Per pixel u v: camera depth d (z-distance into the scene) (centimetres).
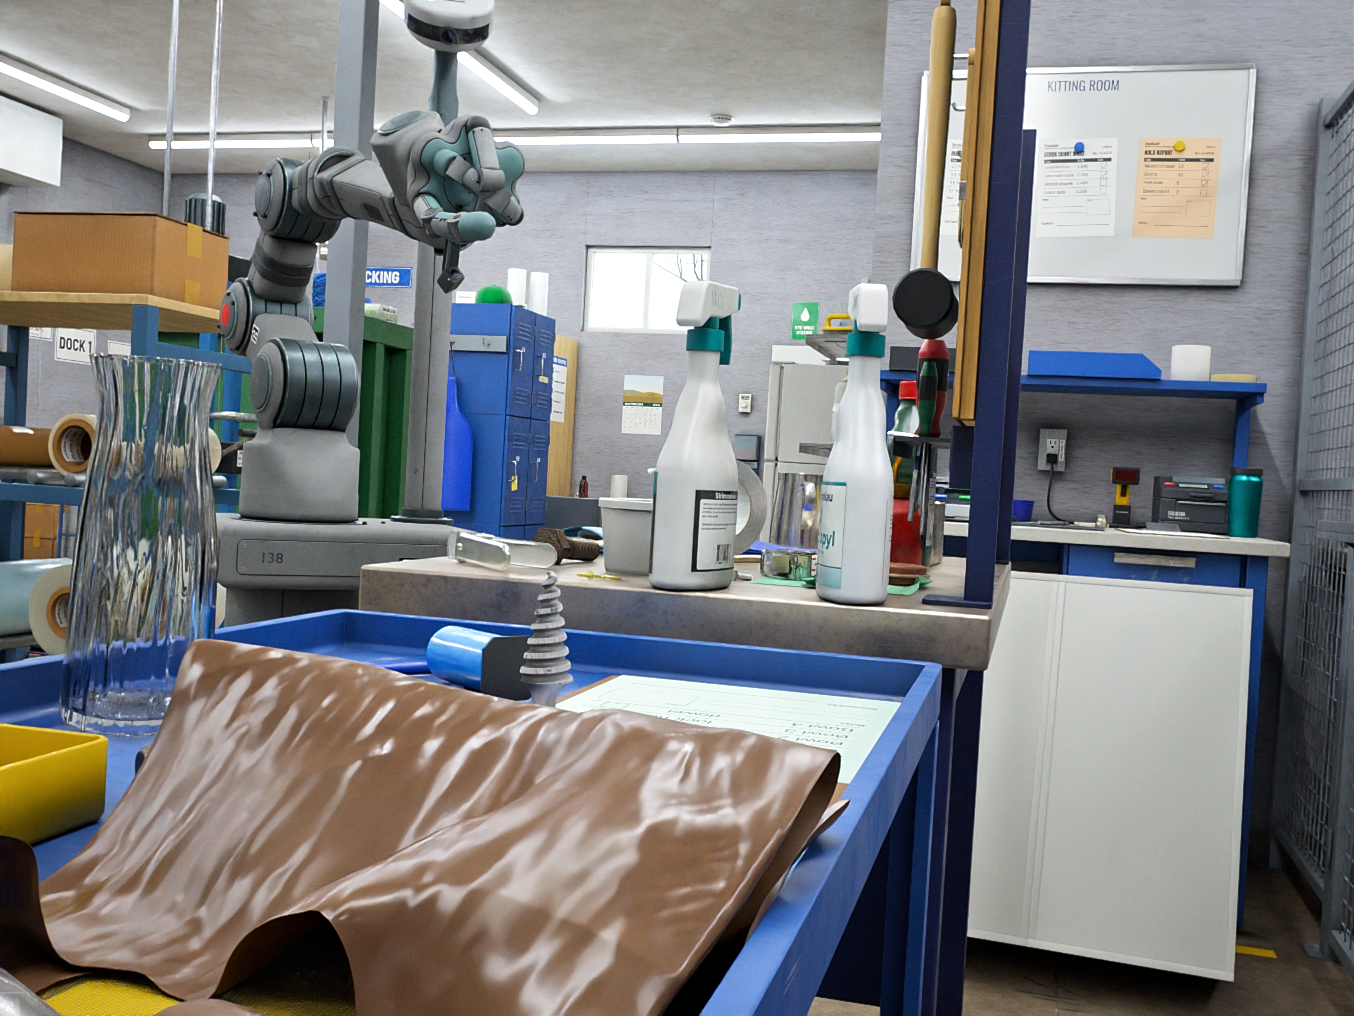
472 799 44.5
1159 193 373.9
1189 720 265.1
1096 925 260.1
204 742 49.1
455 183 127.3
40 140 821.7
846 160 840.9
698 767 42.2
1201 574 309.9
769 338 883.0
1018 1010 256.1
